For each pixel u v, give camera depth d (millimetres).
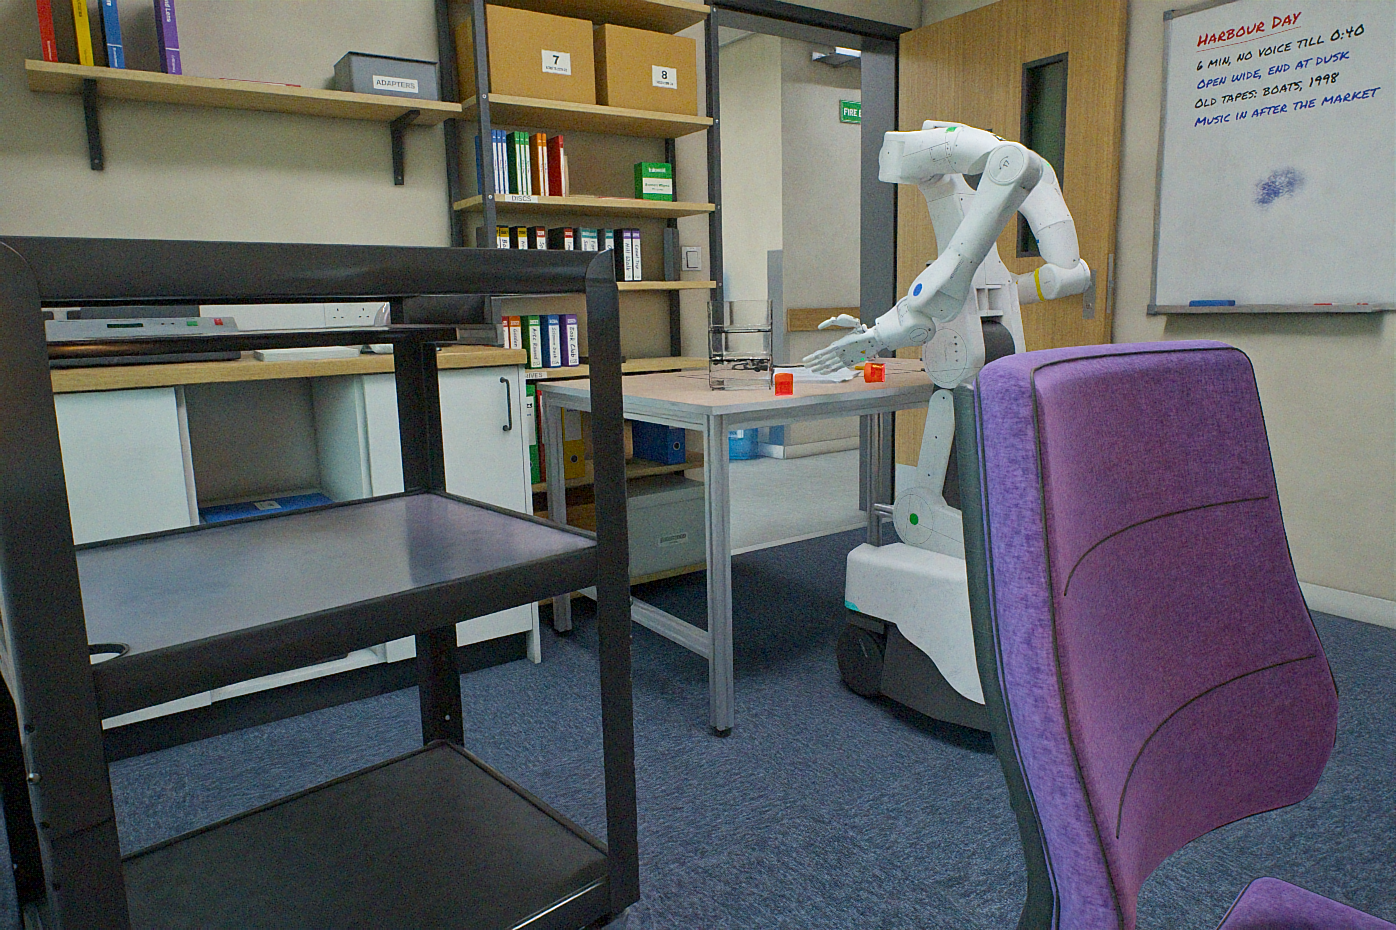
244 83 2283
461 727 1685
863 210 4126
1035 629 504
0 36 2195
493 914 1222
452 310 1402
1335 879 1557
